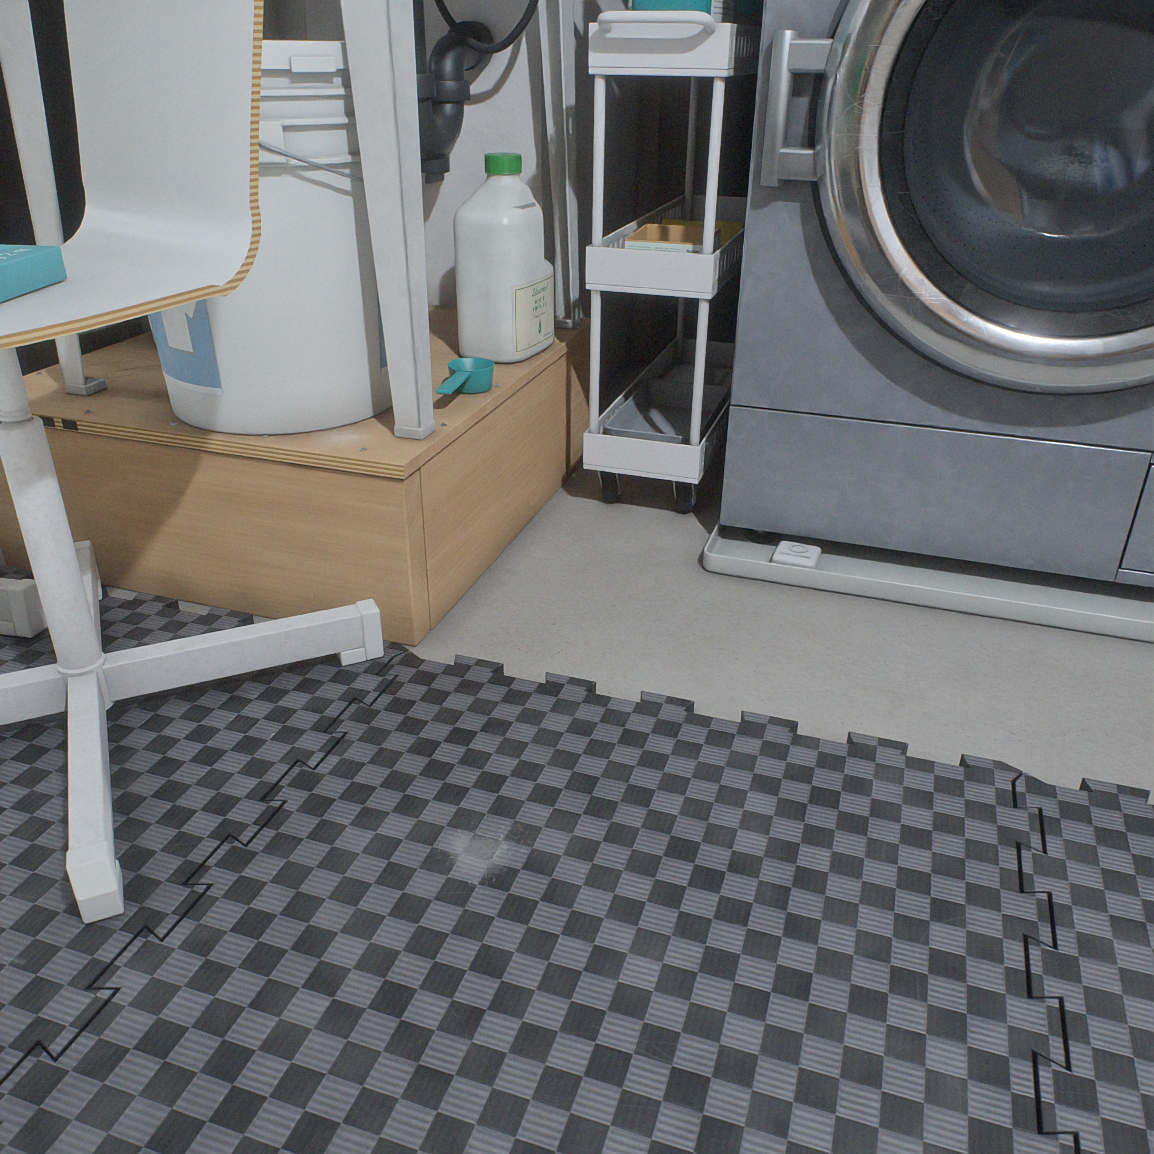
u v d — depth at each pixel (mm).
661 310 1963
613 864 785
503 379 1258
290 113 925
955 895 759
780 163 1075
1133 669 1083
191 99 804
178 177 837
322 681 1006
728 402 1492
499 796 854
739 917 738
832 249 1126
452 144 1353
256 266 980
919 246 1052
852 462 1226
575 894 757
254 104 767
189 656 956
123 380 1241
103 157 893
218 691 988
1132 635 1131
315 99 932
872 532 1257
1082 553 1185
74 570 877
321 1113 600
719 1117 600
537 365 1322
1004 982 688
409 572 1065
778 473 1263
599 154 1204
